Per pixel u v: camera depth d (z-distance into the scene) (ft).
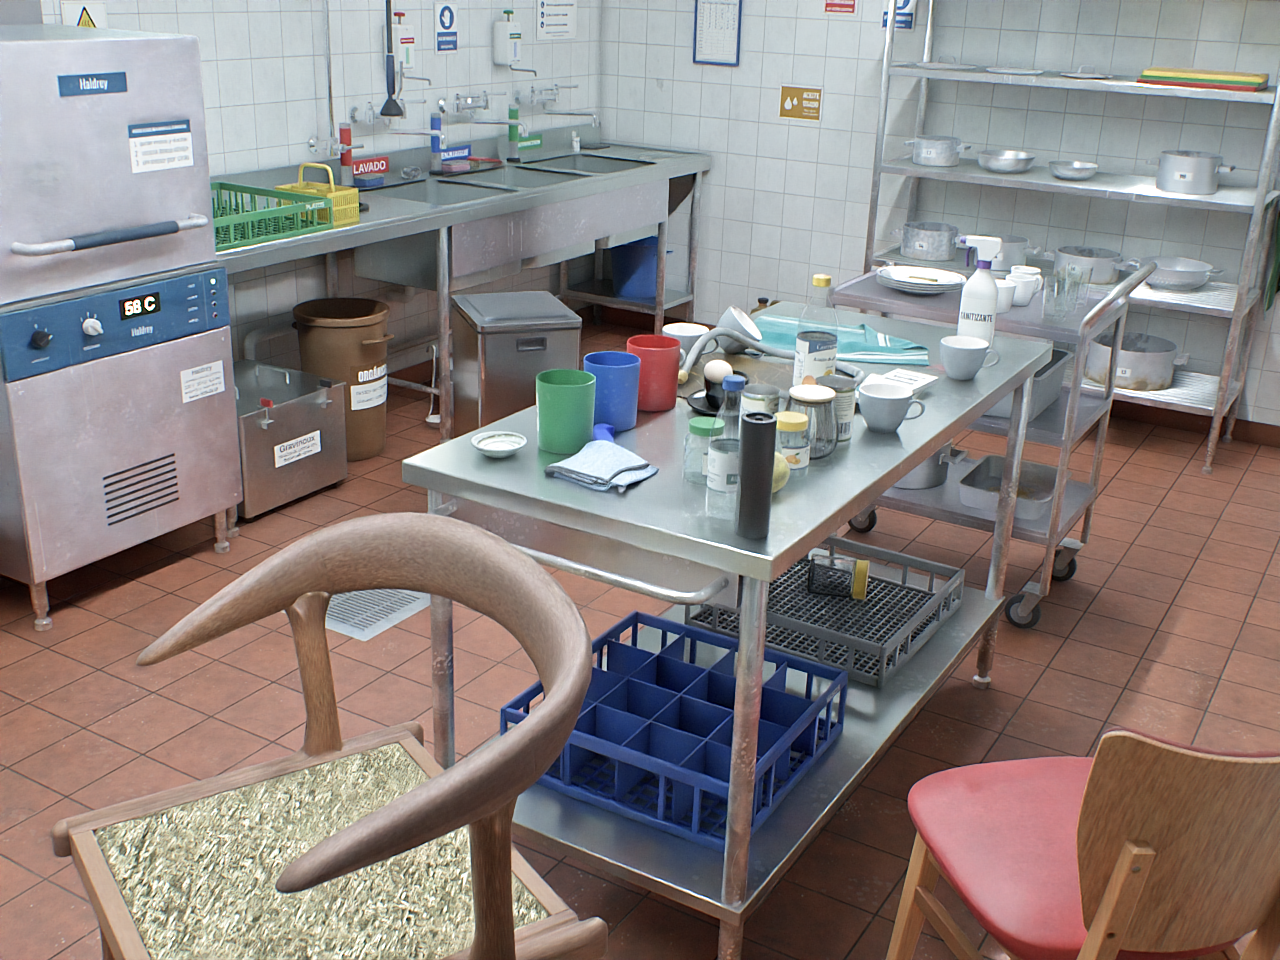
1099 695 11.351
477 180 18.406
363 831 4.895
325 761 6.915
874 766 10.220
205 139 12.054
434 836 4.996
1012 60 16.846
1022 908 6.303
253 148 15.449
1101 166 17.693
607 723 8.513
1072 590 13.278
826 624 10.485
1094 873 5.687
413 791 4.981
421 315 18.654
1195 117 16.946
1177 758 5.242
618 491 7.227
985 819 6.904
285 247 13.413
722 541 6.649
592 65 20.899
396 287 18.081
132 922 5.728
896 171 17.449
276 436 14.062
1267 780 5.330
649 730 8.353
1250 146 16.722
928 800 7.096
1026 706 11.138
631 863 7.694
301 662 6.792
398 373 18.462
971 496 12.507
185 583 12.742
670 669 9.129
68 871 8.740
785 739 8.127
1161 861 5.594
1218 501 15.697
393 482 15.357
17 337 10.773
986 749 10.498
